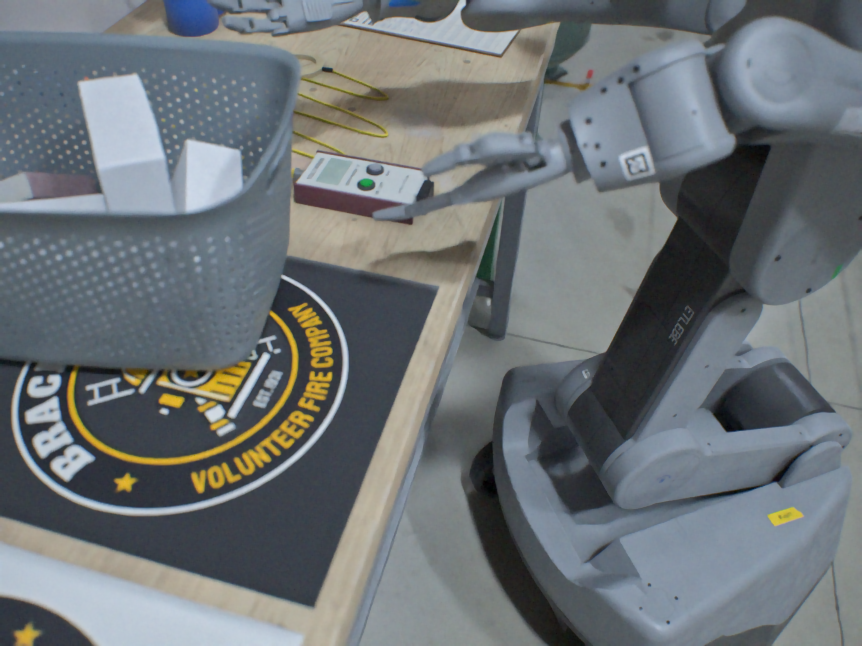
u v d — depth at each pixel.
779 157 0.703
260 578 0.532
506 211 1.639
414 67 1.100
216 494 0.580
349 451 0.613
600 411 1.084
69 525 0.556
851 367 1.912
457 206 0.858
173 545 0.548
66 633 0.499
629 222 2.321
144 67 0.686
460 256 0.794
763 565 1.110
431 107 1.017
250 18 0.717
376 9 0.765
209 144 0.684
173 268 0.533
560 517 1.243
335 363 0.679
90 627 0.503
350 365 0.678
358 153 0.930
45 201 0.660
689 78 0.555
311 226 0.823
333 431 0.626
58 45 0.676
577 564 1.160
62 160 0.748
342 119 0.987
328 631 0.507
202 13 1.132
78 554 0.540
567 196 2.409
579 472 1.307
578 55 3.144
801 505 1.183
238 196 0.513
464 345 1.925
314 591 0.527
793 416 1.211
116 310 0.572
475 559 1.503
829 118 0.567
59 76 0.694
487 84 1.070
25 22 1.015
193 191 0.650
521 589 1.461
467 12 0.786
